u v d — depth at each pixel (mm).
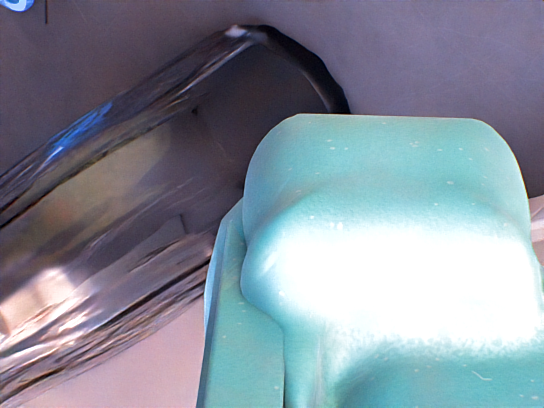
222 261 119
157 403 525
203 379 103
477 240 107
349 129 118
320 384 106
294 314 107
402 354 107
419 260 107
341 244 107
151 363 541
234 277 113
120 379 533
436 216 108
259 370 101
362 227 108
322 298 107
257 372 101
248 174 122
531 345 107
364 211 108
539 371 105
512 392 103
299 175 113
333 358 108
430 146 116
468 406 101
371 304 108
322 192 110
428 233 107
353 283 107
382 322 108
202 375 104
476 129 120
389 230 108
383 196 110
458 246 107
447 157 114
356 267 107
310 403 101
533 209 458
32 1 600
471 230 107
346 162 114
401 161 114
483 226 108
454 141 116
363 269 107
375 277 107
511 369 105
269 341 104
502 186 114
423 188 111
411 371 105
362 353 108
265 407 97
